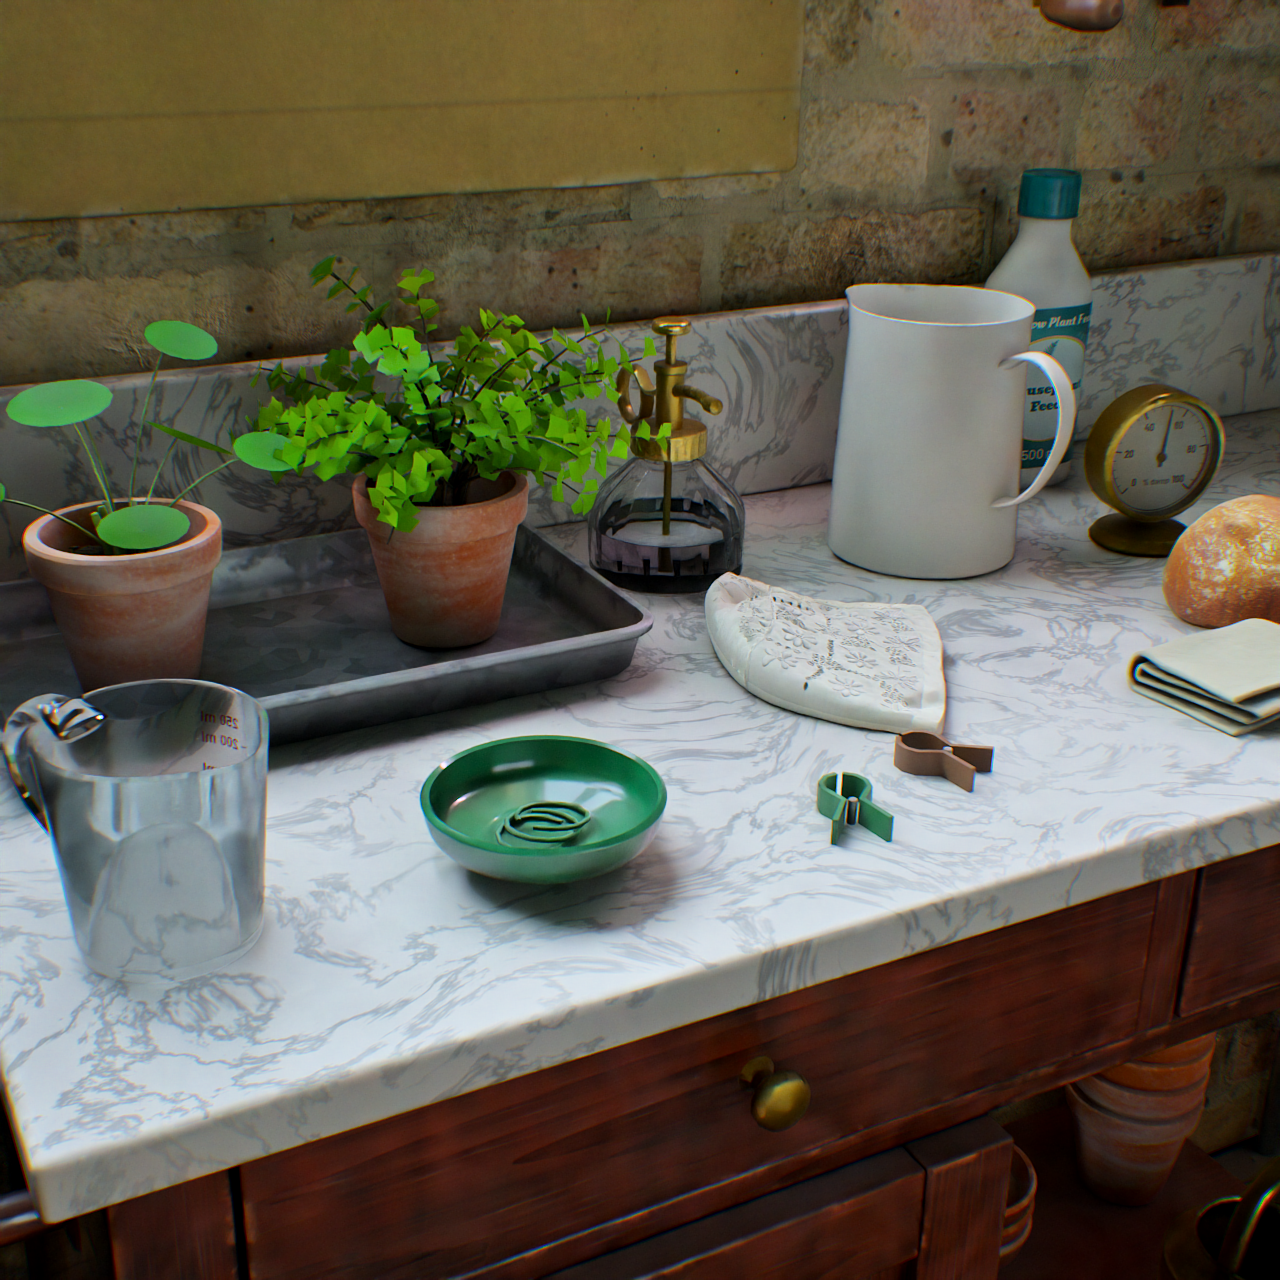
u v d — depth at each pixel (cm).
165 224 92.4
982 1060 78.3
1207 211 126.8
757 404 110.2
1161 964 82.2
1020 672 87.3
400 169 96.5
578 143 100.9
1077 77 117.1
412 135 96.1
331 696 77.6
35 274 90.5
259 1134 56.1
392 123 95.3
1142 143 121.8
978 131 114.6
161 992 61.1
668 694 84.4
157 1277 61.3
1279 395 132.4
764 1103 69.1
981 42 112.4
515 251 102.5
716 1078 70.6
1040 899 70.1
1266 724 82.1
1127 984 81.2
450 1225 66.7
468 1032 59.2
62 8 85.6
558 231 103.4
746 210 109.0
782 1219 73.9
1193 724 82.0
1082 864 70.6
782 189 109.6
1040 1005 78.8
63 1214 53.7
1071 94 117.4
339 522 99.6
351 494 99.3
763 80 105.0
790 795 75.0
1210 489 114.8
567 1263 70.8
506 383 89.3
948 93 112.7
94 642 79.3
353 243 97.8
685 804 74.2
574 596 92.5
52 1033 58.9
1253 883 82.9
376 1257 65.5
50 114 87.1
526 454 82.7
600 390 84.7
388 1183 64.5
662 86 102.1
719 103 104.2
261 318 96.7
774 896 67.4
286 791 74.8
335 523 99.5
